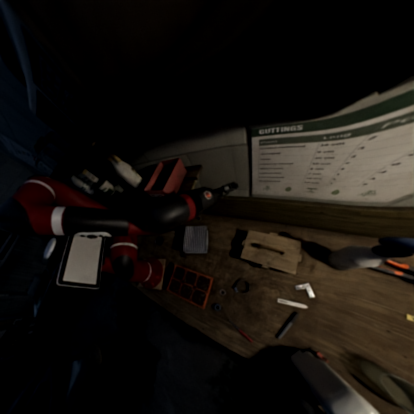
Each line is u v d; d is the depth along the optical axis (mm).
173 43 78
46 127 581
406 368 296
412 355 299
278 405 755
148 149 527
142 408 1108
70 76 119
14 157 1433
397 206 301
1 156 1471
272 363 394
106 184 726
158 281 780
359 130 205
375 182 266
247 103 252
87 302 2320
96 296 2265
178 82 260
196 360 1137
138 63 95
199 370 1079
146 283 813
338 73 168
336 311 373
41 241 2097
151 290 805
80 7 80
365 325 334
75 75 117
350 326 345
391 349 309
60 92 212
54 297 2322
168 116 358
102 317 1970
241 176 475
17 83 391
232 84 228
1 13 262
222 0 54
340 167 271
